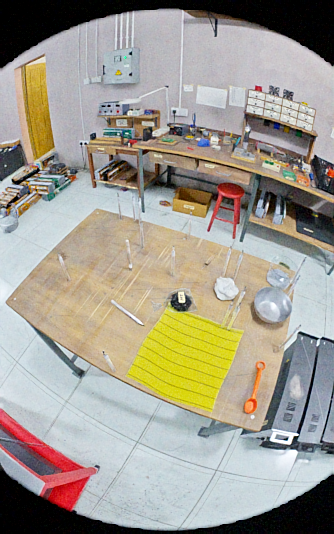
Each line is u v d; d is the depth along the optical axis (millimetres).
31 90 2819
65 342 658
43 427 1080
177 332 697
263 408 532
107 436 1106
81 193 2816
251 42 1252
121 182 2707
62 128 2888
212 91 1861
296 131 1690
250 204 1910
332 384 855
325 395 823
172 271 820
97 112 2518
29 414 1121
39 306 738
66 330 686
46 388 1271
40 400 1206
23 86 2593
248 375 603
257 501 757
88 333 685
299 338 1047
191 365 628
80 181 3049
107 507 746
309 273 1985
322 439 667
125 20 1364
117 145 2332
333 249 1807
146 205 2606
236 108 1905
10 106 2804
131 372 609
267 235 2320
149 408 1250
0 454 407
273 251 2164
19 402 1164
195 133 2191
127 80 1929
